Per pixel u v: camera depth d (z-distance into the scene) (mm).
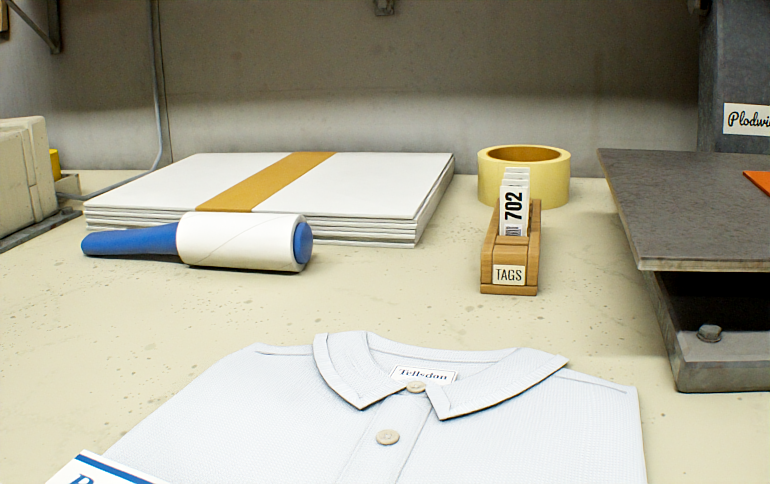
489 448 225
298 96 779
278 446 240
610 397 255
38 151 608
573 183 673
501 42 685
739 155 457
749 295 315
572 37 658
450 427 251
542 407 255
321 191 582
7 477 223
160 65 827
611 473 204
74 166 931
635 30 632
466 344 344
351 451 239
